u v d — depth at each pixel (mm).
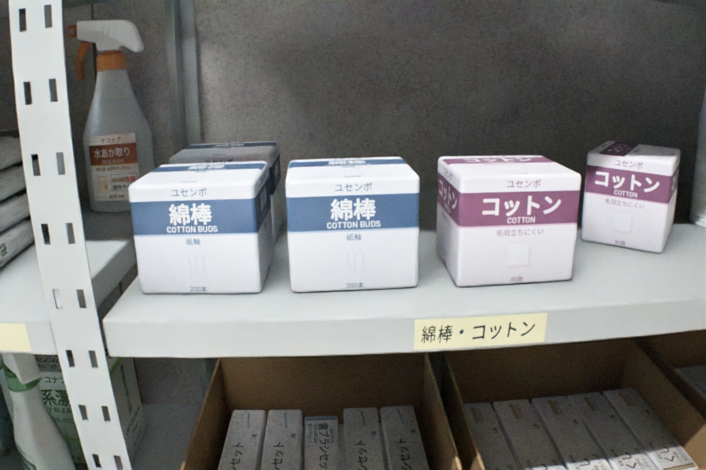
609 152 529
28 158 369
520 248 449
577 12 747
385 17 746
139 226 436
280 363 779
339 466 652
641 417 680
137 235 439
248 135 787
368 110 782
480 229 442
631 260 502
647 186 504
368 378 789
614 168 520
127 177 691
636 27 753
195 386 900
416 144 797
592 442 643
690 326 426
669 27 752
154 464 743
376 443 672
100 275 513
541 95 781
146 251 442
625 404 712
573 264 498
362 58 761
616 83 777
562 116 790
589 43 760
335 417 747
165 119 777
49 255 390
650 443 627
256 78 765
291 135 789
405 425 705
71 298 400
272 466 633
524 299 431
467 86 775
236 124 782
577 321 420
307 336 416
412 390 796
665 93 781
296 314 418
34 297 447
